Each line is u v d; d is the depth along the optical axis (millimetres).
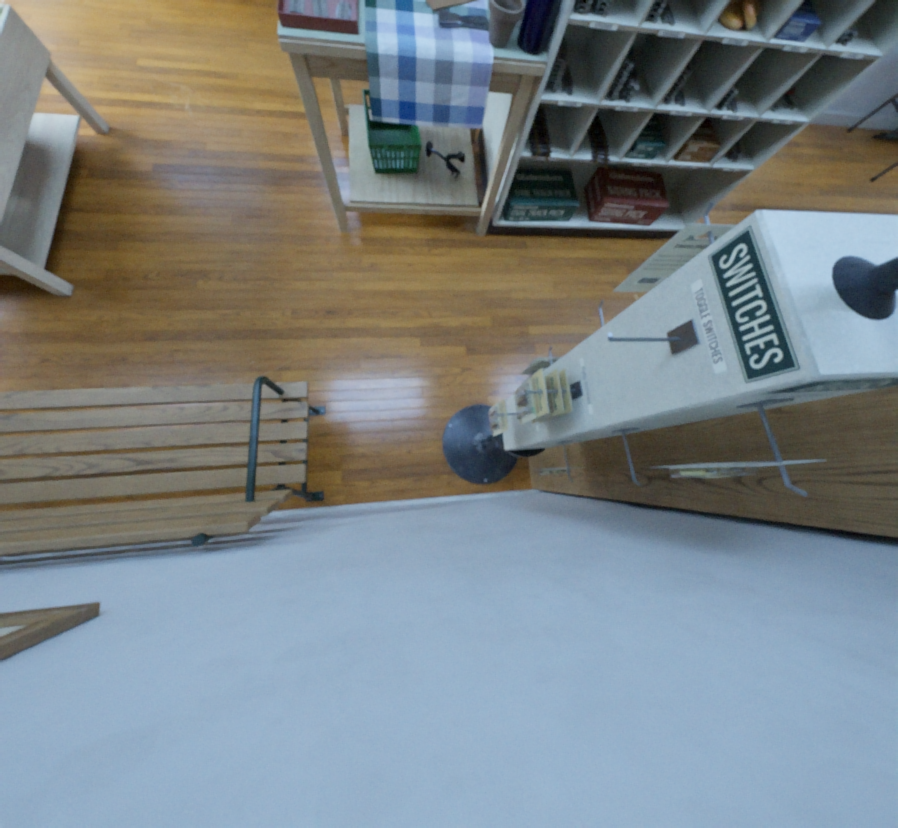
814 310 241
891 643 216
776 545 447
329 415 1550
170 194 1730
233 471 1039
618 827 121
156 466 1019
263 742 172
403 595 364
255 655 260
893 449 397
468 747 160
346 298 1707
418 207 1708
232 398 1088
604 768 144
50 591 482
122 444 1022
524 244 1927
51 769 165
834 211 2319
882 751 142
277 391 1072
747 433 566
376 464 1521
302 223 1783
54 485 971
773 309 252
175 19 2024
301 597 381
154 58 1933
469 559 489
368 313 1701
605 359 467
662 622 265
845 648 215
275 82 1998
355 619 312
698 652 222
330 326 1659
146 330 1544
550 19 1001
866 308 244
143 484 1000
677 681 195
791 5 1005
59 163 1595
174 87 1900
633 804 128
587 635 254
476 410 1623
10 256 1304
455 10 1090
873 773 133
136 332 1536
